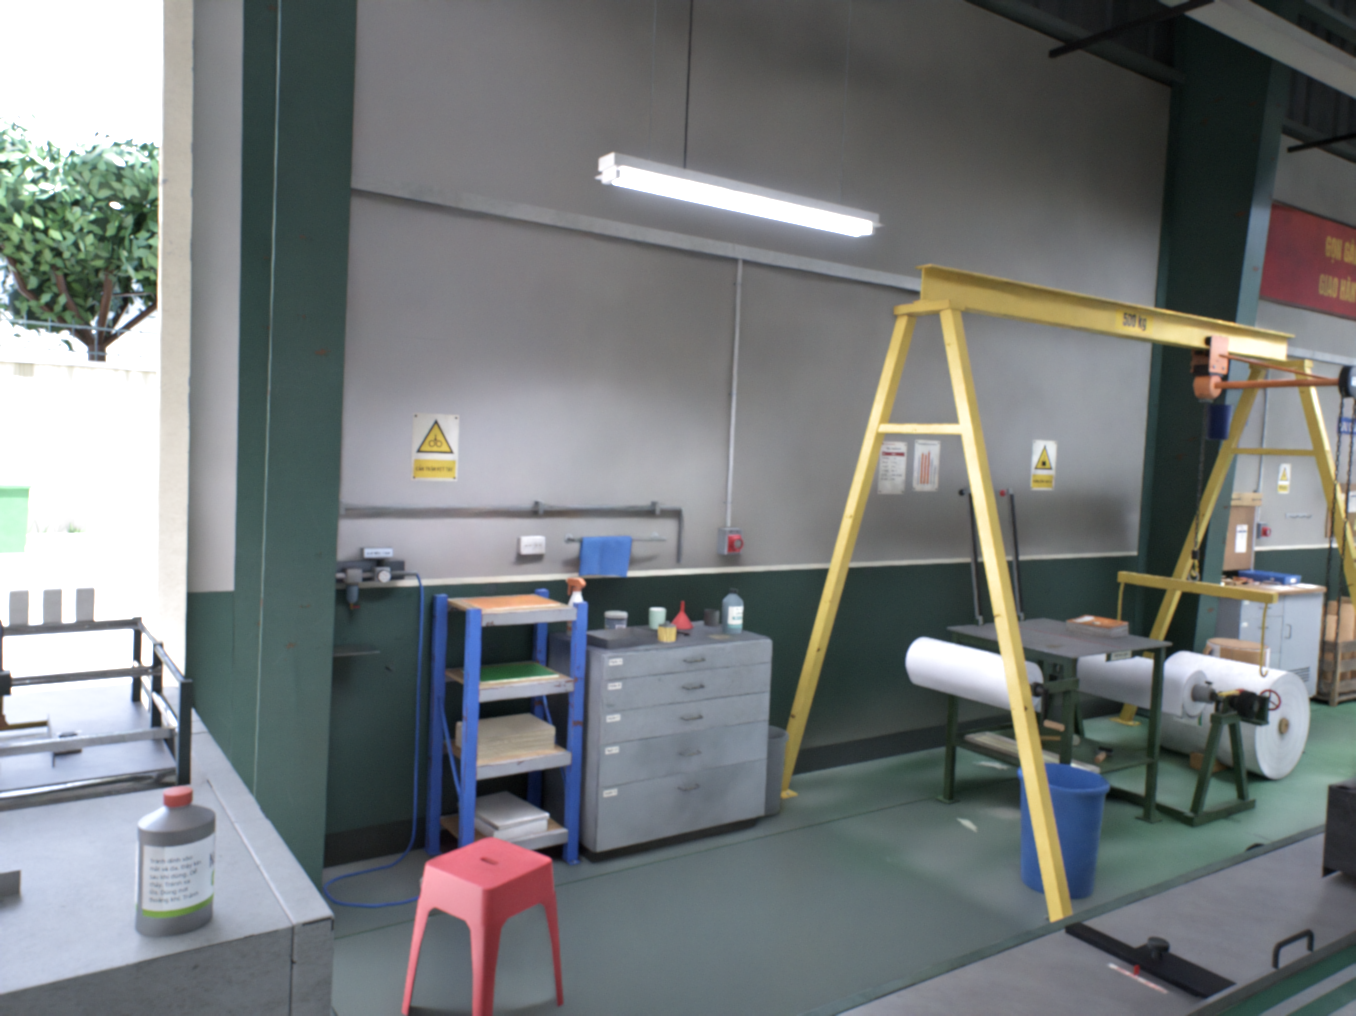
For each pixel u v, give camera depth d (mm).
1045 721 4397
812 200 3867
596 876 4119
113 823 1814
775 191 3763
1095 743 5266
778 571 5336
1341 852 2092
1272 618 7239
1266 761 5756
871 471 4703
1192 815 5017
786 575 5369
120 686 2862
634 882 4072
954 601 6143
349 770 4117
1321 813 5299
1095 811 4089
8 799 1930
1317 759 6295
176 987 1384
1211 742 5088
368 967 3348
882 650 5820
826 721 5607
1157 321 5392
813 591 5486
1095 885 4252
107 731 2442
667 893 3986
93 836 1755
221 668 3817
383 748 4191
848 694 5689
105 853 1688
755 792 4656
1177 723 6042
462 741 3959
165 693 2693
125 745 2342
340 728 4085
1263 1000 1629
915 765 5778
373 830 4191
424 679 4270
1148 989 1645
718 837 4579
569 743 4218
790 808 4991
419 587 4230
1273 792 5604
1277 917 1935
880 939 3689
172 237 3548
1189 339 5576
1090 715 7020
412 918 3695
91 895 1538
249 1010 1440
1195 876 2105
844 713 5682
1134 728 6822
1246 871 2148
